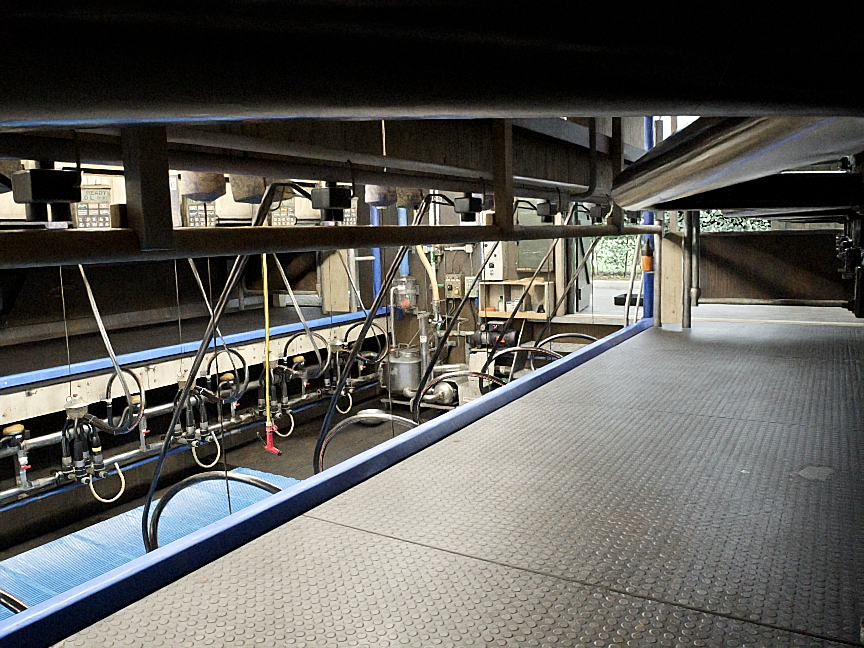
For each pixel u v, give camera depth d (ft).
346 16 0.326
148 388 13.949
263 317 20.763
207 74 0.341
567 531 5.142
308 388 19.471
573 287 18.761
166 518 12.601
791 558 4.545
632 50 0.351
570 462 6.703
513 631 3.850
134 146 3.828
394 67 0.347
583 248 19.386
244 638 3.857
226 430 16.097
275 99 0.360
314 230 5.251
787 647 3.563
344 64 0.344
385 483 6.304
